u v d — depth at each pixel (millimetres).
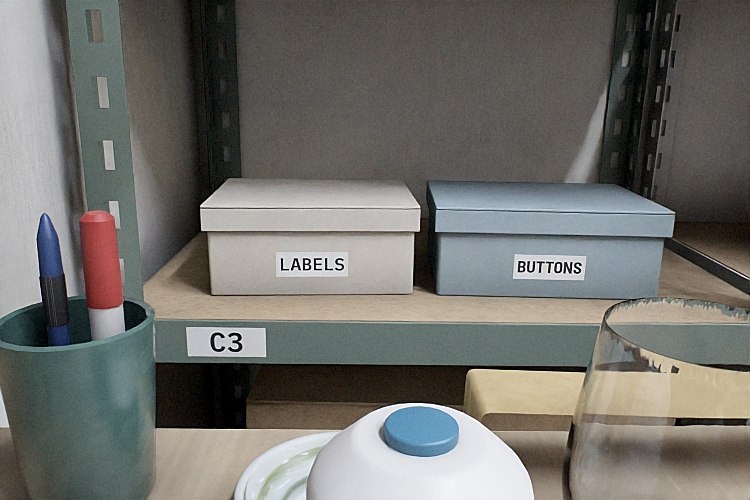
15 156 463
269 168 978
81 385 277
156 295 621
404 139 970
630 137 963
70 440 283
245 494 294
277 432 386
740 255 807
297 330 566
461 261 625
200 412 995
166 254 816
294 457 332
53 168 520
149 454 318
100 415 286
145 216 737
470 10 922
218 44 929
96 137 516
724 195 1001
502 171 985
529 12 924
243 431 387
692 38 938
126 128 515
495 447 184
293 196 647
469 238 619
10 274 459
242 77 942
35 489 294
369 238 618
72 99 551
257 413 650
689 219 1010
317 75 943
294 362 574
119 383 288
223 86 945
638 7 919
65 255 542
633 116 953
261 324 564
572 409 315
